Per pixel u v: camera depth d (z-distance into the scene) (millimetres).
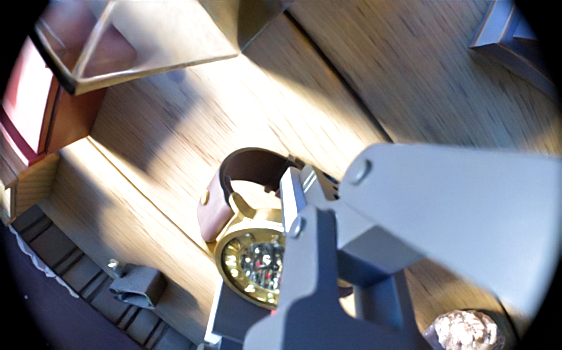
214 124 128
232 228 79
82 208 199
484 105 93
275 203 142
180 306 231
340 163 121
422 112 101
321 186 68
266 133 123
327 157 121
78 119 130
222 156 136
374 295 52
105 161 163
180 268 199
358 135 112
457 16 81
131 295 206
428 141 106
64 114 116
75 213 206
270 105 116
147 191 165
